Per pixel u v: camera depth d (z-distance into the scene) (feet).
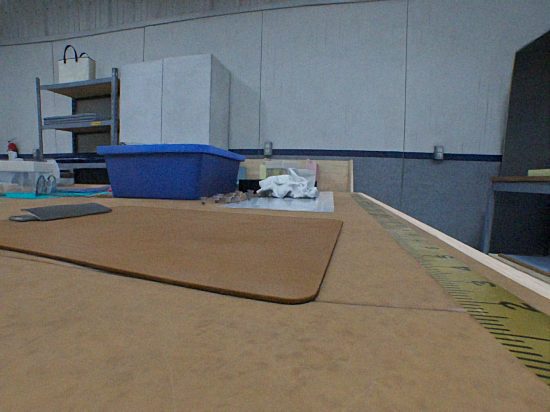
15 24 10.288
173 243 0.630
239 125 8.731
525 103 6.082
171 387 0.203
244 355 0.250
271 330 0.296
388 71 7.592
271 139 8.563
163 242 0.636
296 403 0.192
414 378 0.216
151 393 0.195
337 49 7.826
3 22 10.360
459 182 7.502
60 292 0.359
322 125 8.185
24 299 0.332
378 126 7.838
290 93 8.278
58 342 0.249
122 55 9.378
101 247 0.567
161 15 8.928
